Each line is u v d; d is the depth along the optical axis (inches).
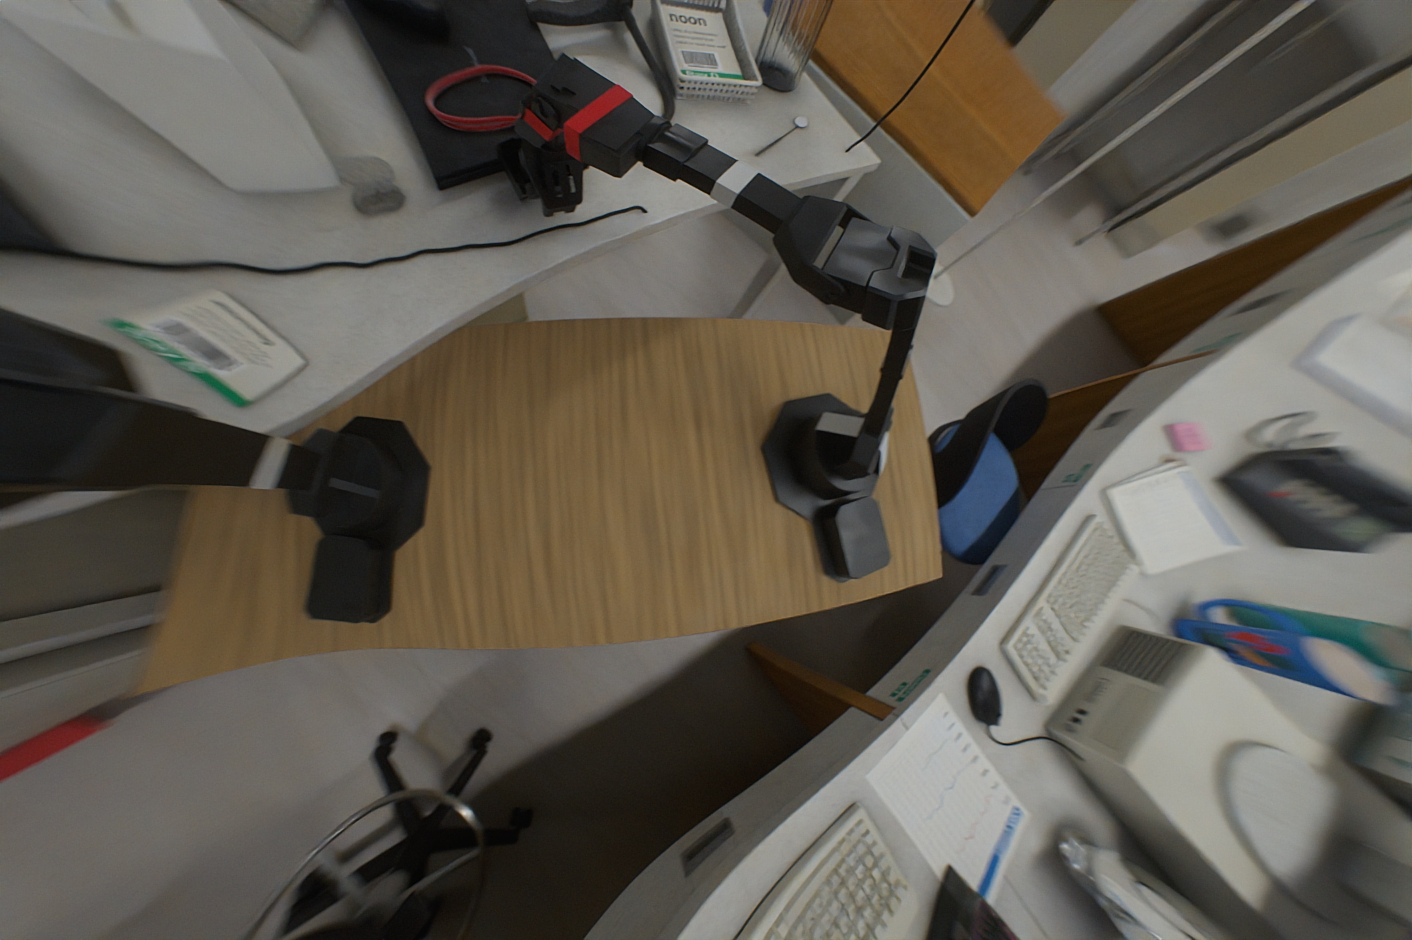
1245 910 24.24
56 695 29.35
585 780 46.95
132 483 7.34
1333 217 69.43
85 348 7.06
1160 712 25.59
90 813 38.38
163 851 38.64
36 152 16.96
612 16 24.21
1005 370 76.20
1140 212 95.53
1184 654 27.74
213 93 15.63
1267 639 29.09
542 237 21.21
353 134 19.85
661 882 23.16
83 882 37.90
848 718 28.98
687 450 26.04
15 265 16.08
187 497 36.83
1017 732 26.85
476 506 22.88
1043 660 27.53
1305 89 81.63
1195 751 25.36
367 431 21.63
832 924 20.79
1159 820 24.62
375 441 20.12
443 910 41.38
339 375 17.61
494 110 20.83
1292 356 42.58
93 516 31.57
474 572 22.21
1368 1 67.29
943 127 39.30
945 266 77.42
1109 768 25.00
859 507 25.51
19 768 36.19
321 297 17.98
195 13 15.15
